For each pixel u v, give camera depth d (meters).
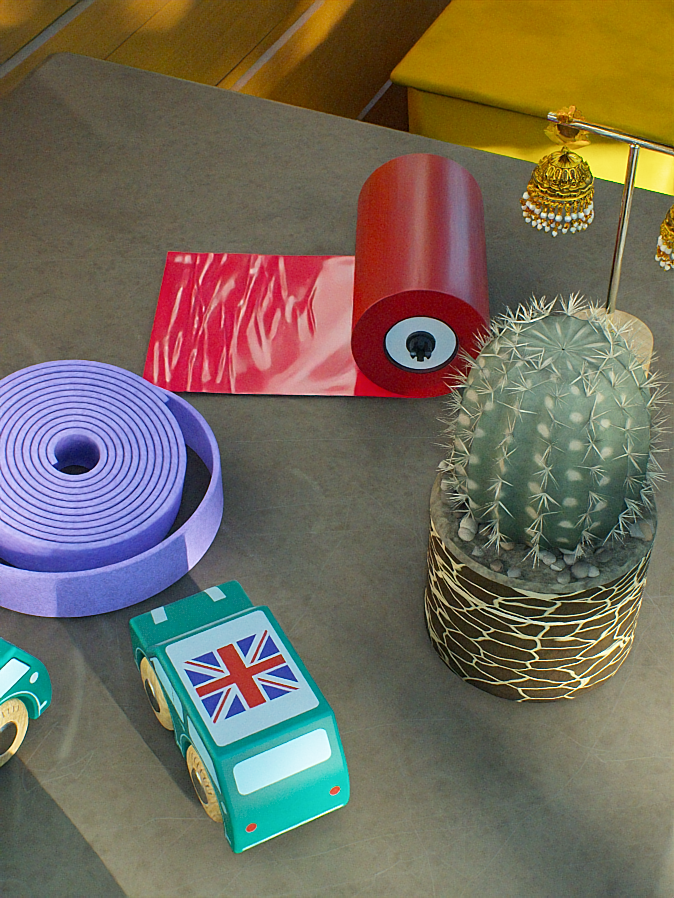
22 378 0.641
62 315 0.752
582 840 0.533
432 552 0.563
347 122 0.882
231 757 0.499
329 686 0.583
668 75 1.495
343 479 0.666
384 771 0.555
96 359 0.727
